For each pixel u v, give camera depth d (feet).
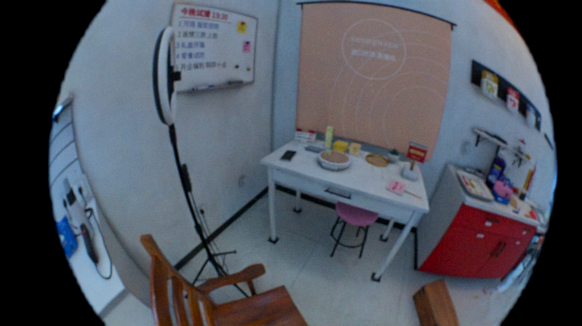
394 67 3.568
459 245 2.827
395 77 3.656
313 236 5.084
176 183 3.164
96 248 0.777
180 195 3.309
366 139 4.594
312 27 3.948
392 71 3.632
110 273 0.671
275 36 4.629
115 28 0.905
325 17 3.695
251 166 5.524
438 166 4.117
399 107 3.895
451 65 2.978
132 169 2.161
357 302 3.227
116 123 1.694
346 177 3.299
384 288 3.495
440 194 3.920
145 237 1.119
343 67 4.099
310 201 6.505
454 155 3.782
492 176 2.677
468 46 2.450
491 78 2.195
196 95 3.097
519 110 2.014
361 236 5.123
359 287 3.593
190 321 2.283
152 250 1.166
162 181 2.829
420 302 2.738
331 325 2.738
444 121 3.639
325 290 3.550
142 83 1.940
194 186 3.646
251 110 4.827
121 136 1.843
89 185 1.272
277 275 3.852
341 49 3.921
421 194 2.900
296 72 4.914
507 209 2.014
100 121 1.378
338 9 3.458
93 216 1.088
